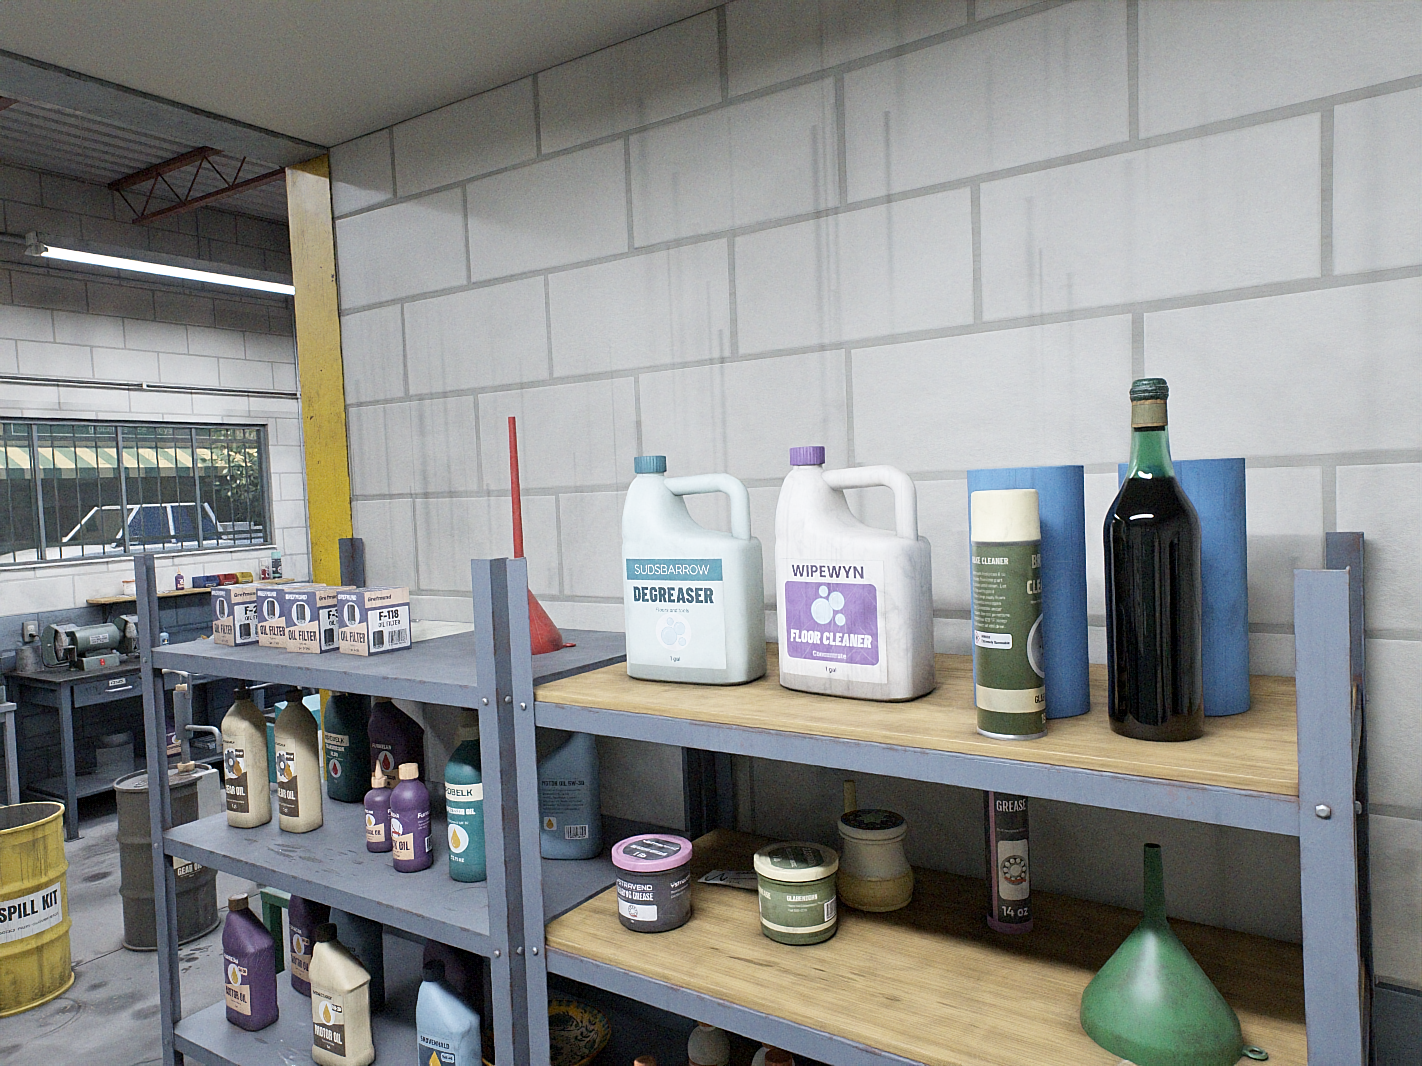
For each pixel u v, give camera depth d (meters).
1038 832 1.398
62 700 5.577
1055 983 1.132
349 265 2.167
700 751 1.719
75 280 6.280
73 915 4.590
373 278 2.126
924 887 1.402
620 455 1.780
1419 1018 1.170
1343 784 0.785
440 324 2.020
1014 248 1.367
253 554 7.217
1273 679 1.184
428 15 1.601
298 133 2.091
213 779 4.331
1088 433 1.328
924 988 1.131
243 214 7.187
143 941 4.182
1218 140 1.225
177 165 6.025
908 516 1.144
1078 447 1.336
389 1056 1.727
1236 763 0.863
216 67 1.767
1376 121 1.138
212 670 1.704
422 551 2.095
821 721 1.064
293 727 1.793
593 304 1.792
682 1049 1.704
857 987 1.138
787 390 1.579
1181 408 1.264
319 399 2.250
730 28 1.597
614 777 1.834
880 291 1.480
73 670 5.838
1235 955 1.184
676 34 1.655
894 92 1.451
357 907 1.517
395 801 1.586
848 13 1.483
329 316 2.211
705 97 1.631
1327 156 1.165
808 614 1.187
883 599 1.126
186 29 1.625
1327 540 1.170
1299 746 0.800
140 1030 3.563
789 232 1.560
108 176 6.354
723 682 1.261
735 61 1.595
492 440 1.958
